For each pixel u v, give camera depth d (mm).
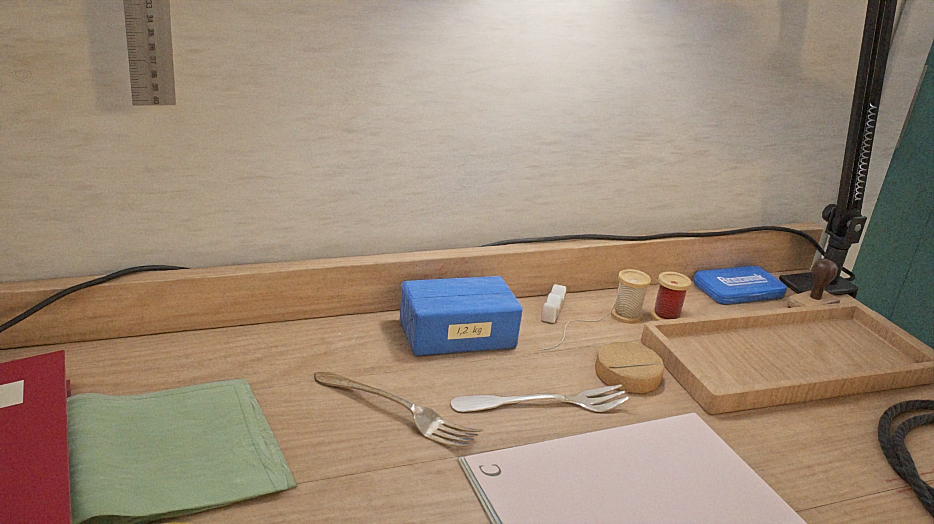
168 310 710
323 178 742
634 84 812
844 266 1027
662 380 729
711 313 850
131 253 712
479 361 728
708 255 905
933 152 1014
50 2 603
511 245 823
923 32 894
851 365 772
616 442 633
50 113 638
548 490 577
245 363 691
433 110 749
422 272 783
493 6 724
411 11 700
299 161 727
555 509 561
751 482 606
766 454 648
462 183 795
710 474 610
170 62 603
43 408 566
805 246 953
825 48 875
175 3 633
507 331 739
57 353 624
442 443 619
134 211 696
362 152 744
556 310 793
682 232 884
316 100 707
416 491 573
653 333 761
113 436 577
